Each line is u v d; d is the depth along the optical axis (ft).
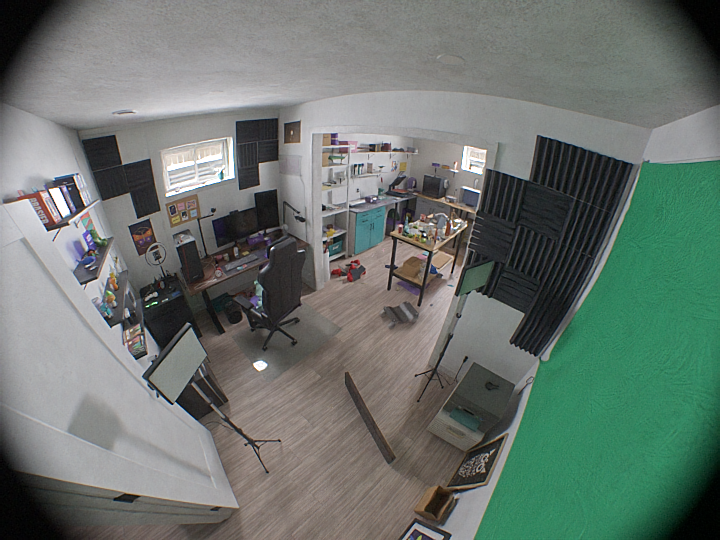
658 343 1.046
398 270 10.890
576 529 0.799
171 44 1.346
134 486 1.281
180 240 6.224
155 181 5.594
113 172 4.288
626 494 0.678
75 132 3.024
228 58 2.066
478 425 4.338
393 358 7.852
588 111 2.294
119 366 2.147
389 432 5.424
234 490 3.403
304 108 7.154
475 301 5.690
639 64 0.913
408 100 4.769
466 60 2.137
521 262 4.430
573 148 2.811
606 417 1.246
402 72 3.206
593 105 2.014
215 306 8.732
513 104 3.294
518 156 3.722
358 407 5.921
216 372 6.407
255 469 4.006
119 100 2.321
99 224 3.882
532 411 3.020
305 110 7.161
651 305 1.282
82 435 1.070
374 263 13.353
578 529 0.787
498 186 4.222
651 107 1.359
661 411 0.773
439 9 1.169
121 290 3.331
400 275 10.599
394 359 7.814
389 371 7.361
